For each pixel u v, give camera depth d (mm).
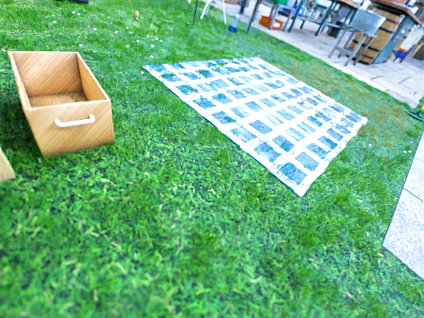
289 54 2908
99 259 545
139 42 1667
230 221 731
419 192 1189
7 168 606
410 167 1391
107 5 2264
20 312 435
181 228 666
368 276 713
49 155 716
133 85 1221
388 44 4082
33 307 446
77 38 1437
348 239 808
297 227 787
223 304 544
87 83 896
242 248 670
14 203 576
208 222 706
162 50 1749
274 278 627
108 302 486
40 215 582
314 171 1059
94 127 750
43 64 862
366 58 3906
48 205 609
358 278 698
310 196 929
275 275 635
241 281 597
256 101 1457
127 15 2239
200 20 2957
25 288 465
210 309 529
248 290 585
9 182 627
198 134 1043
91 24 1737
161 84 1317
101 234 591
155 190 743
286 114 1454
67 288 485
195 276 576
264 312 555
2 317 422
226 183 855
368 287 683
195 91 1359
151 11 2645
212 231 686
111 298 485
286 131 1291
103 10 2100
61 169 705
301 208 863
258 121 1286
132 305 494
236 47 2434
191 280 566
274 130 1259
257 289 592
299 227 790
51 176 671
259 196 851
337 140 1387
